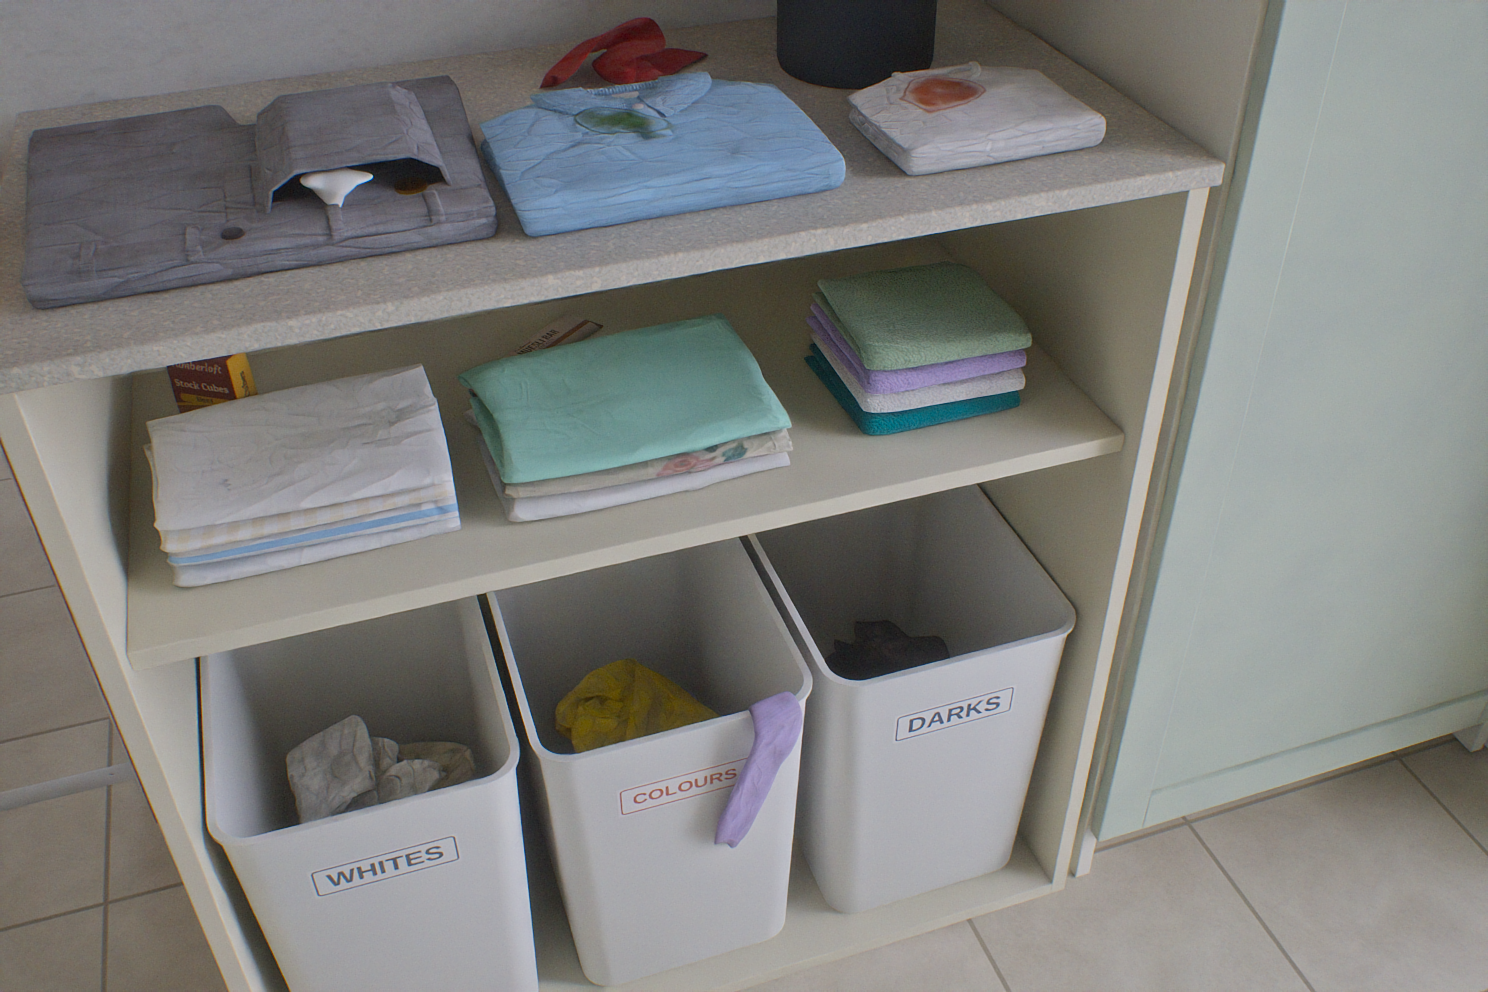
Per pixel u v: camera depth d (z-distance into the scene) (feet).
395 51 4.028
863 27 3.684
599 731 4.807
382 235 3.008
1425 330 4.009
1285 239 3.590
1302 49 3.258
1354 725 5.153
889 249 4.871
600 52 4.043
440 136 3.387
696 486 3.754
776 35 4.145
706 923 4.718
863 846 4.747
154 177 3.217
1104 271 3.893
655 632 5.439
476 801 3.954
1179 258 3.552
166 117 3.489
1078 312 4.078
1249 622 4.553
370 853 3.941
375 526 3.511
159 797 3.473
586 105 3.433
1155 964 4.900
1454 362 4.136
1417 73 3.445
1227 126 3.437
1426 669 5.094
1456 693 5.268
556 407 3.787
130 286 2.886
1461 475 4.474
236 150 3.335
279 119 3.272
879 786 4.562
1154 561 4.223
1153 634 4.380
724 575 4.930
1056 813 4.947
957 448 3.915
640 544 3.607
